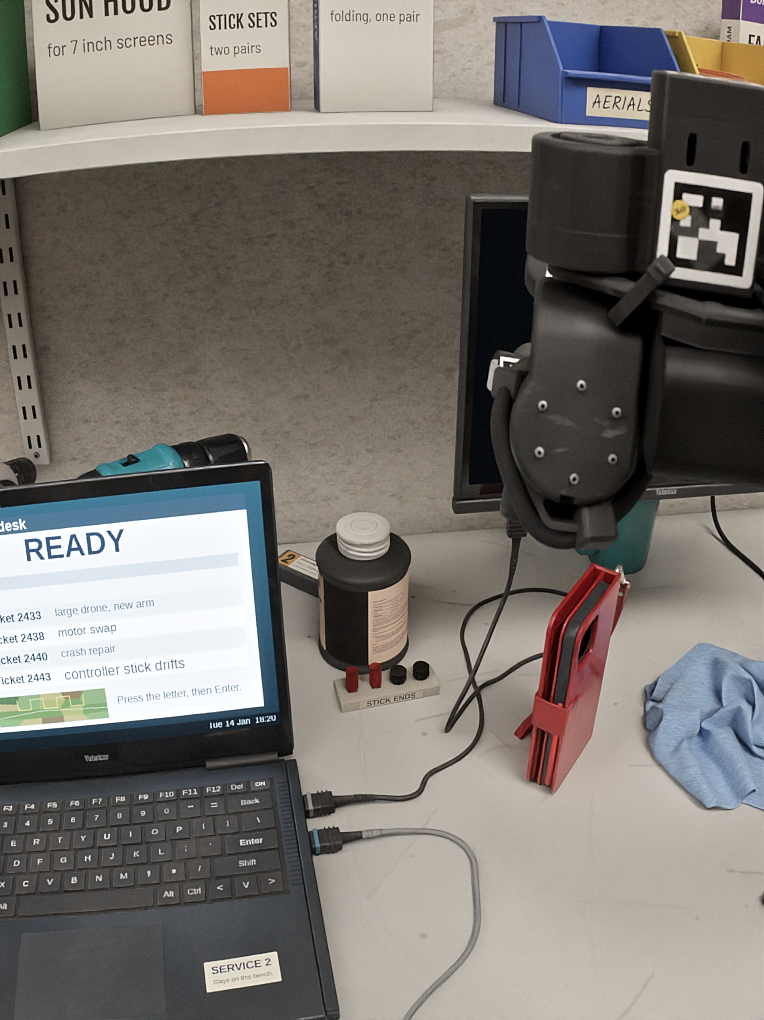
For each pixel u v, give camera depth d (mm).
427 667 772
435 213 838
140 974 509
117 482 622
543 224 255
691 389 230
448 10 743
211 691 664
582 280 259
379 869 610
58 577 625
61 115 616
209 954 526
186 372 881
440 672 799
